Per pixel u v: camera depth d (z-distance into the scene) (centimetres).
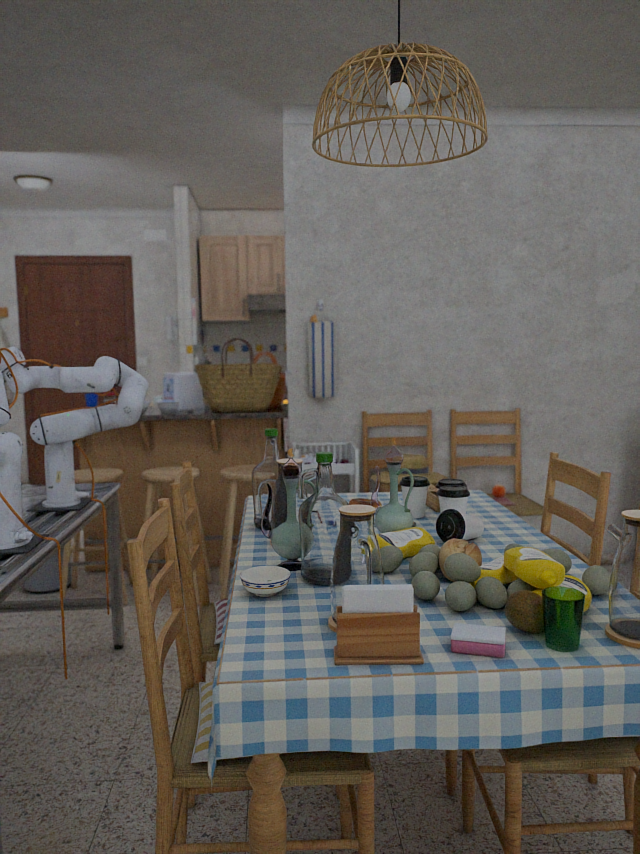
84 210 618.5
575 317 389.4
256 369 379.1
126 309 633.0
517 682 115.5
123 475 401.0
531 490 399.1
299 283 376.7
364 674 114.6
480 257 381.9
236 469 364.3
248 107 363.2
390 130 370.9
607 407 396.6
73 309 630.8
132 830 189.2
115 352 637.8
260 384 380.9
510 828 143.4
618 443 399.5
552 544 186.6
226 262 603.3
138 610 133.6
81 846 183.5
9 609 296.6
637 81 335.3
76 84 329.6
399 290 380.9
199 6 255.4
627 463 401.3
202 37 280.8
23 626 327.8
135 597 133.6
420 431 390.7
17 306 626.2
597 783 206.8
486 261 382.3
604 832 186.4
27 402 636.4
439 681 114.5
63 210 617.4
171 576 166.1
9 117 375.9
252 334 644.5
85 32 275.6
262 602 147.0
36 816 195.5
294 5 255.4
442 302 383.2
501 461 390.8
